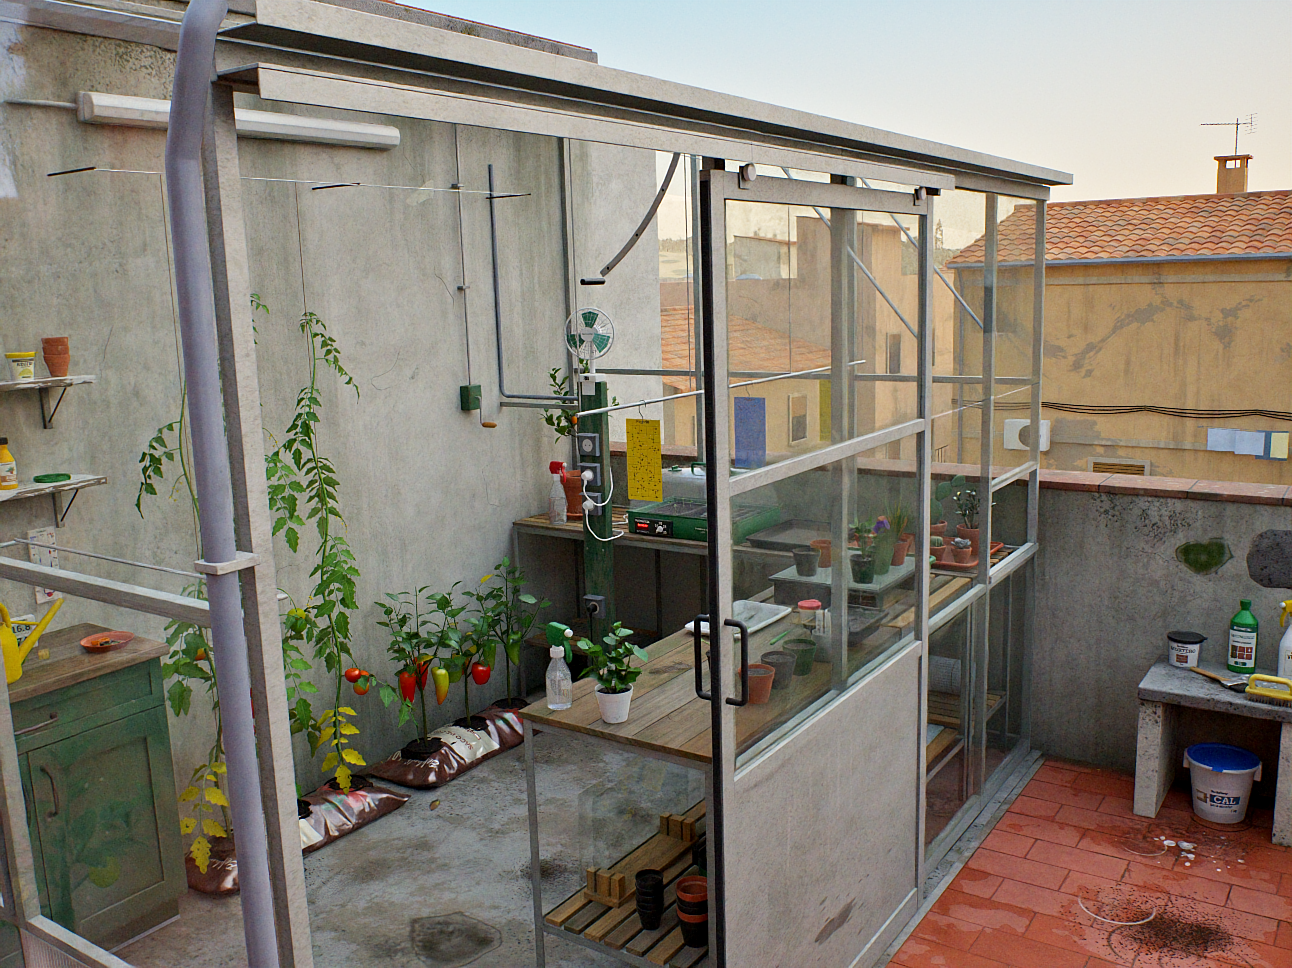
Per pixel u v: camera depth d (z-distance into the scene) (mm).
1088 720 4214
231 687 1327
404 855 3709
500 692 5029
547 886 3493
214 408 1275
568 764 4378
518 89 1700
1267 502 3753
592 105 1807
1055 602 4211
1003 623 4263
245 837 1361
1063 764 4229
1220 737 3961
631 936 2756
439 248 4519
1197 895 3309
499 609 4637
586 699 2826
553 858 3663
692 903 2655
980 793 3865
